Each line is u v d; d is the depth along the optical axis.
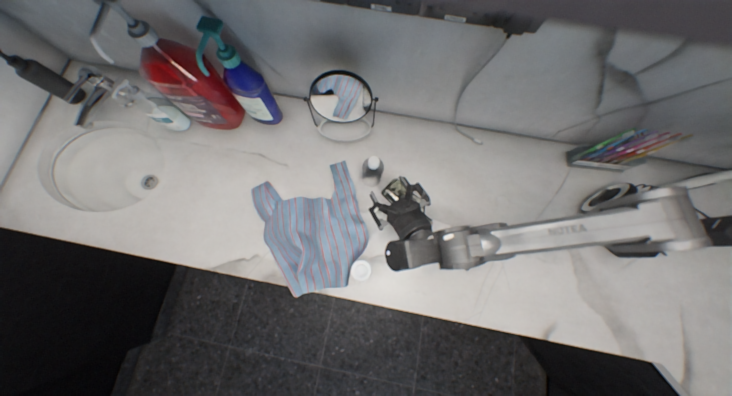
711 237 0.505
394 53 0.568
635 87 0.533
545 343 1.178
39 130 0.789
